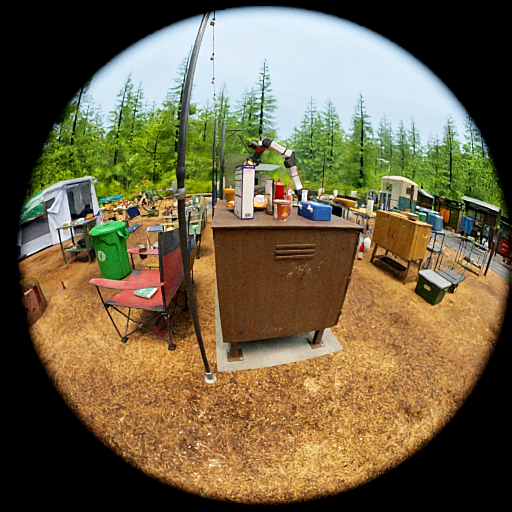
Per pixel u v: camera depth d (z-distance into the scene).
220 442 0.651
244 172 0.904
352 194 4.717
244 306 1.062
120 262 2.067
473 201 5.466
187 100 0.508
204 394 0.953
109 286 0.947
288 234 0.958
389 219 2.487
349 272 1.146
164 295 1.061
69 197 4.821
